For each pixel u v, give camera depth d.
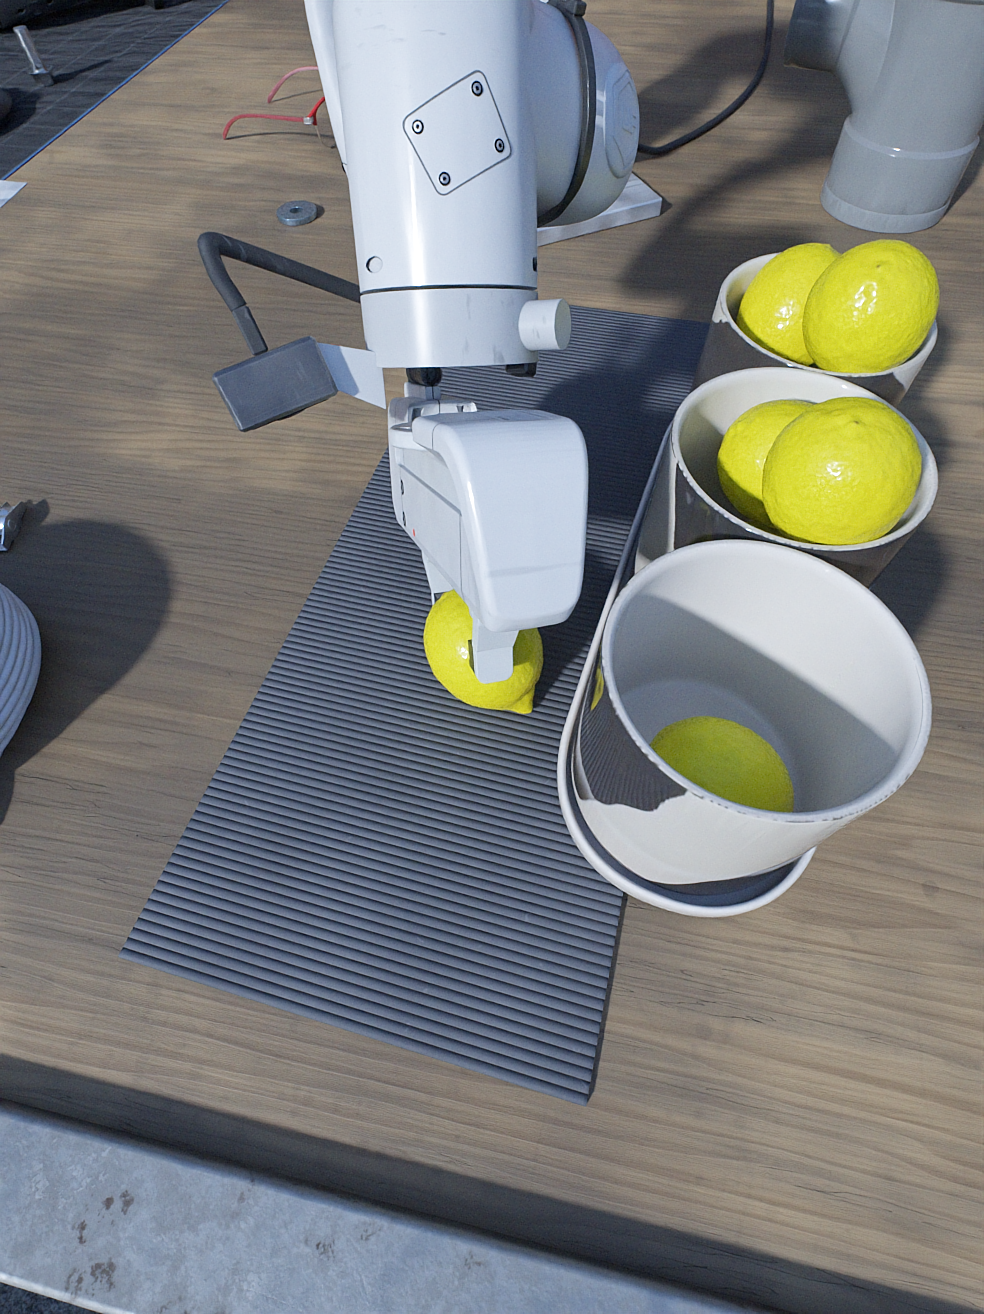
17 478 0.488
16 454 0.502
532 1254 0.247
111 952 0.316
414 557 0.435
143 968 0.312
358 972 0.305
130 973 0.311
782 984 0.302
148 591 0.430
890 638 0.255
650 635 0.318
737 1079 0.284
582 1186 0.266
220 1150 0.275
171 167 0.748
